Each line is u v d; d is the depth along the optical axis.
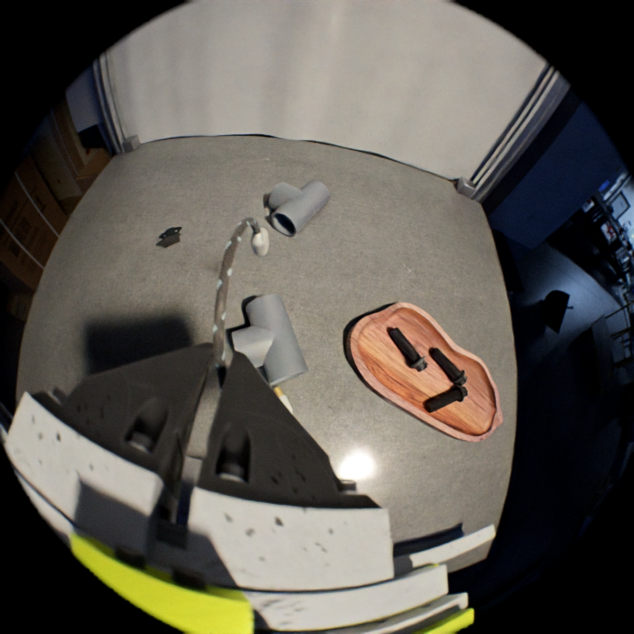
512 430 0.342
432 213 0.477
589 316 1.686
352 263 0.397
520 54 0.124
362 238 0.418
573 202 0.838
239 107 0.411
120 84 0.243
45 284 0.287
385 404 0.331
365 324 0.344
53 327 0.270
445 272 0.426
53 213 0.785
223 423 0.059
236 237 0.090
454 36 0.171
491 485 0.301
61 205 1.012
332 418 0.315
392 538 0.259
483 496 0.293
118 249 0.343
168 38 0.174
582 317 1.627
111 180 0.395
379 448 0.308
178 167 0.425
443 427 0.310
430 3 0.104
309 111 0.425
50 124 0.343
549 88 0.146
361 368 0.322
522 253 1.464
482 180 0.473
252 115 0.440
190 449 0.270
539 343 1.352
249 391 0.077
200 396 0.082
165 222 0.374
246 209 0.405
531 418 1.146
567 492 0.951
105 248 0.339
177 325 0.322
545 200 0.949
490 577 0.676
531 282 1.541
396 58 0.270
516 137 0.316
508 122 0.320
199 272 0.353
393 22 0.182
